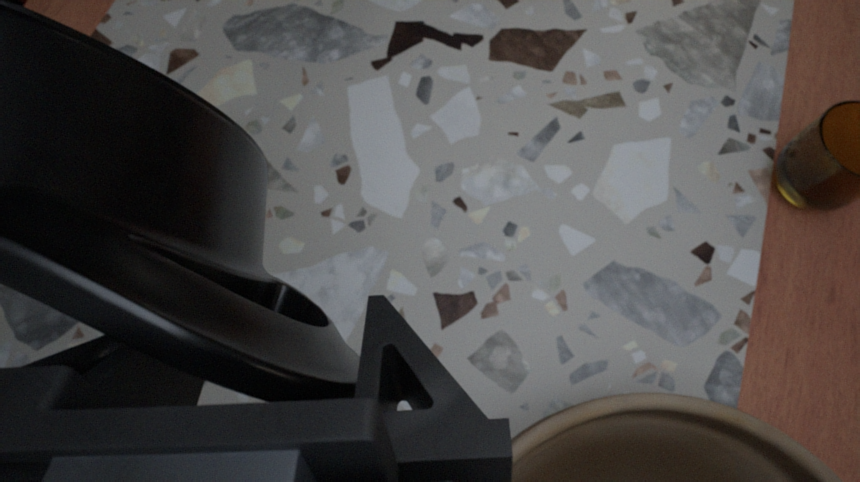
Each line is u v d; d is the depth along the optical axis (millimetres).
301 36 577
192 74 562
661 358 459
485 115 542
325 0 594
